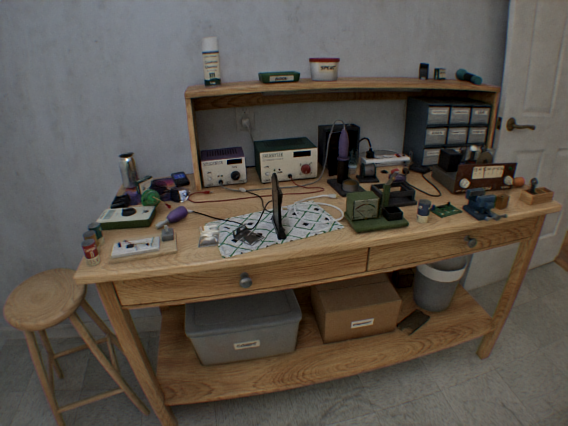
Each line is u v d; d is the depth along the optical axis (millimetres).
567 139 1490
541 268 1908
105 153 1203
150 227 924
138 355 906
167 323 1396
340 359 1217
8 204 1182
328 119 1334
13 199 1180
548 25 1168
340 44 1208
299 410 1225
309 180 1193
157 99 1162
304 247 818
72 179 1213
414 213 955
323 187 1135
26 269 1327
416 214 915
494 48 1325
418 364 1387
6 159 1104
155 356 1465
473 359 1370
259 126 1290
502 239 1020
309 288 1595
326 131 1215
